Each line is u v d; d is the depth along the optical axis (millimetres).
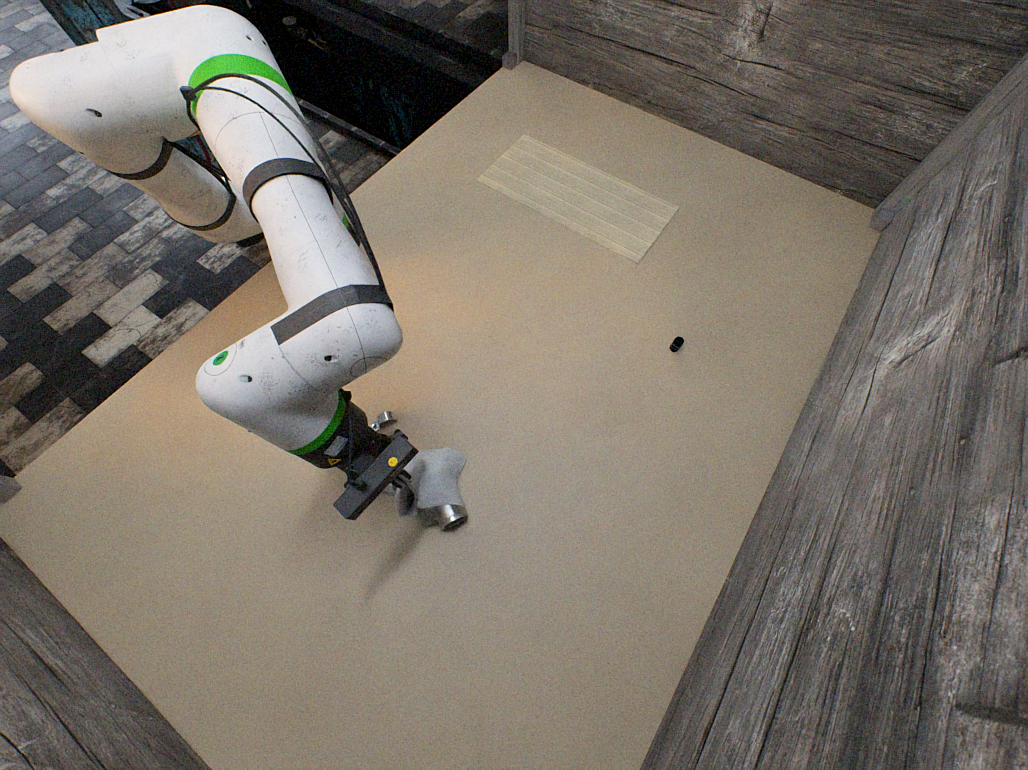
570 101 1402
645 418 950
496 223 1181
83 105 508
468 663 757
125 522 848
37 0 2938
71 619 772
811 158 1215
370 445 623
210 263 2019
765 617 627
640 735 717
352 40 3118
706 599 803
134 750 632
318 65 3545
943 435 511
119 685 716
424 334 1033
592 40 1314
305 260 463
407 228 1170
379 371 991
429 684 744
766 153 1273
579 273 1113
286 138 508
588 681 748
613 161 1288
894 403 644
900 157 1098
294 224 476
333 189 444
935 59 934
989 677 319
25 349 1821
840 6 956
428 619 784
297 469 895
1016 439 416
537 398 967
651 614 792
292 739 710
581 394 973
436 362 1002
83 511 856
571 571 820
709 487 889
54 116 503
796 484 780
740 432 939
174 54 514
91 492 871
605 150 1307
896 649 403
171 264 2014
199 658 755
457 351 1015
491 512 864
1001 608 340
